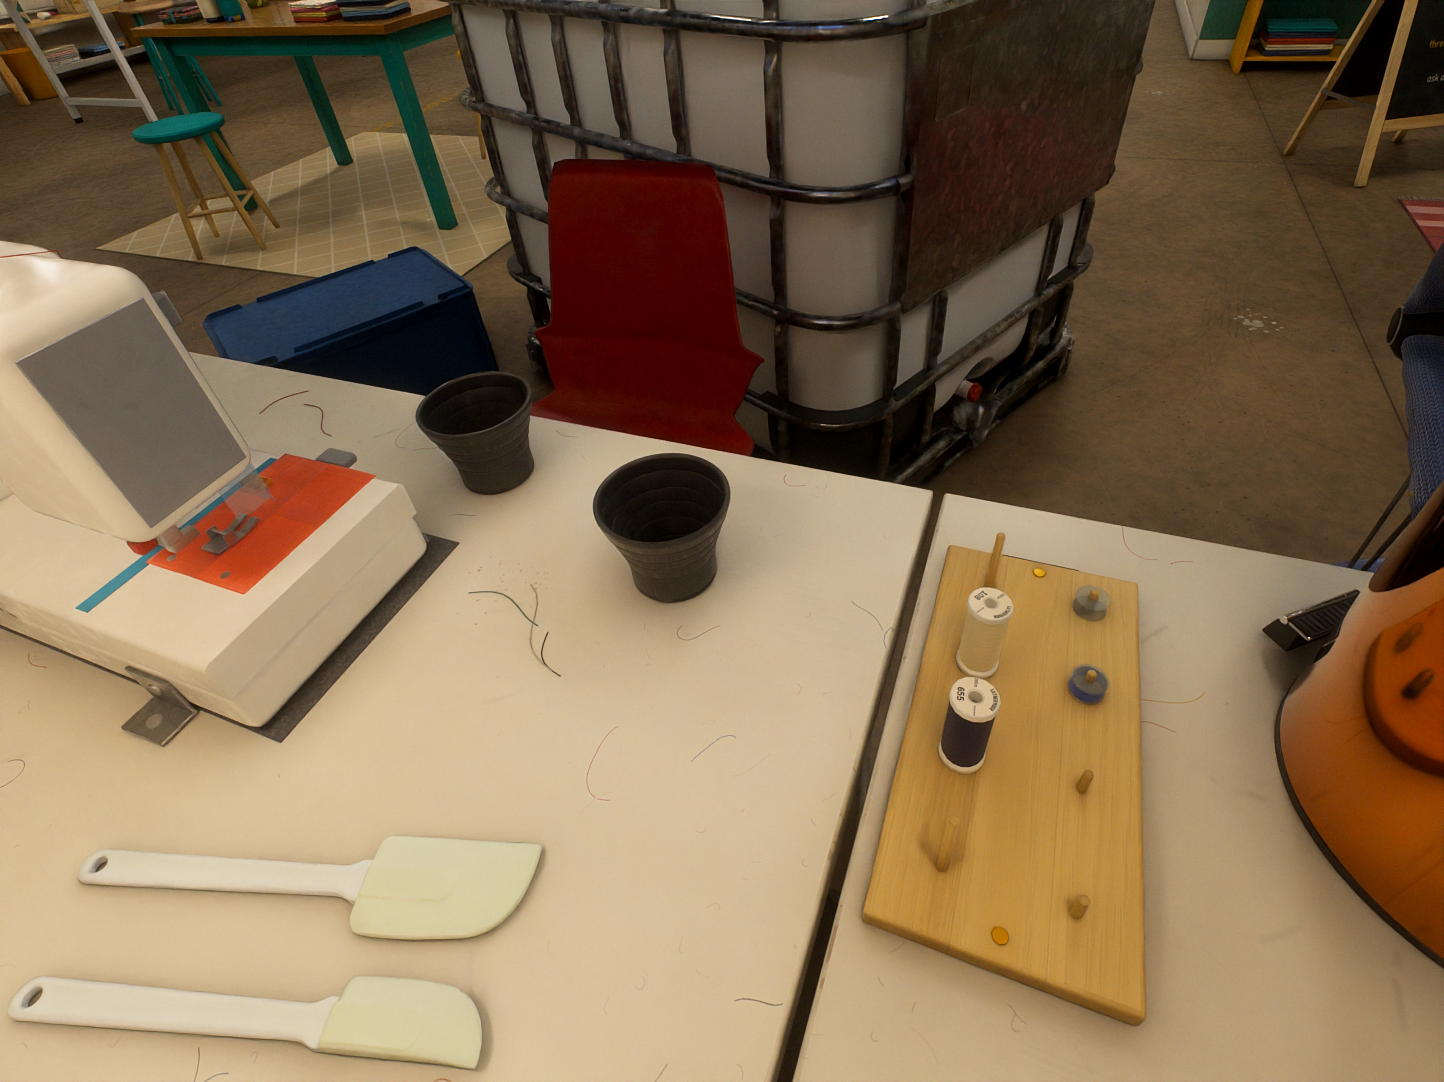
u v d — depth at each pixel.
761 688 0.470
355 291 1.973
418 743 0.459
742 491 0.613
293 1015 0.345
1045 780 0.397
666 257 1.092
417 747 0.457
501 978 0.358
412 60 6.021
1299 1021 0.323
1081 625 0.470
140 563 0.491
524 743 0.453
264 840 0.419
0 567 0.499
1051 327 1.947
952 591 0.499
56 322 0.345
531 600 0.540
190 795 0.444
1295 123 3.317
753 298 1.292
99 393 0.365
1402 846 0.328
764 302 1.277
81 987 0.363
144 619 0.453
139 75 6.459
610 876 0.390
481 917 0.374
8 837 0.433
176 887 0.398
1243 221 2.605
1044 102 1.269
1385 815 0.333
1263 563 0.514
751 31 1.002
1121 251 2.503
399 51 2.703
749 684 0.473
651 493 0.546
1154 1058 0.317
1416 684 0.311
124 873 0.404
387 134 4.338
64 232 3.479
